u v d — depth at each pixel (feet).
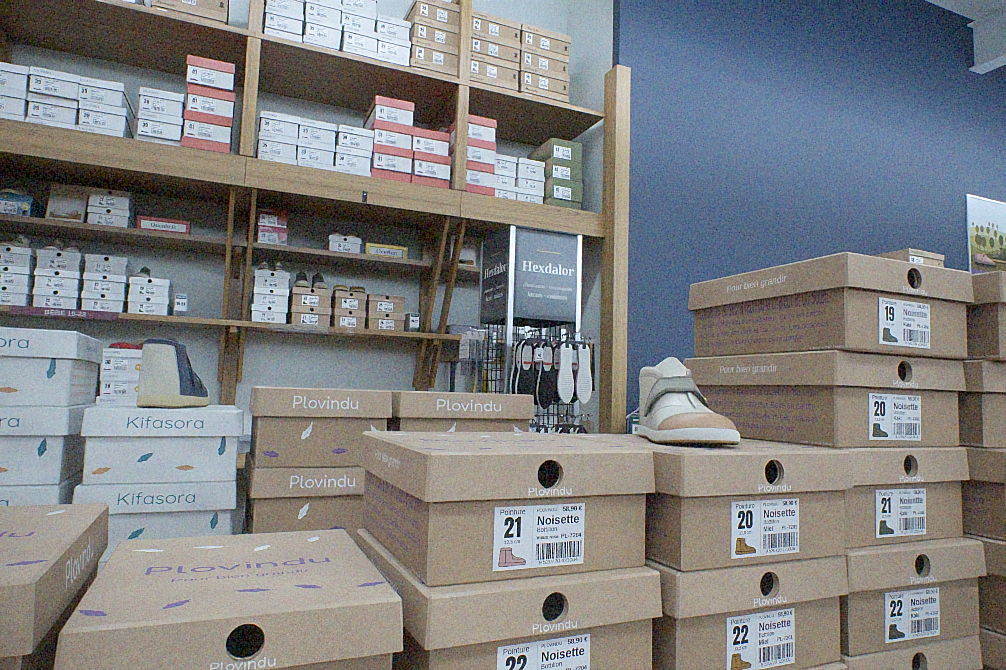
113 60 10.901
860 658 1.765
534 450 1.470
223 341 10.790
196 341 11.161
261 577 1.390
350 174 10.445
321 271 12.085
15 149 8.672
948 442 2.024
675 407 1.878
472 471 1.378
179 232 10.410
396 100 11.090
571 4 14.509
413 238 12.841
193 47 10.401
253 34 10.033
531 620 1.367
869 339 1.863
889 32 15.796
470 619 1.313
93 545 1.519
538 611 1.376
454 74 11.779
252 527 2.579
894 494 1.901
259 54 10.063
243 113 9.906
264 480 2.554
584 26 13.889
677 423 1.753
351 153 10.751
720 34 13.606
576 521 1.482
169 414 2.527
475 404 2.969
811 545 1.681
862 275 1.849
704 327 2.362
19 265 9.444
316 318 11.067
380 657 1.258
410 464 1.451
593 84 13.375
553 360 9.046
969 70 16.977
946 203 16.200
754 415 2.115
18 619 1.033
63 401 2.430
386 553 1.610
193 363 11.118
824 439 1.870
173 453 2.533
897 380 1.926
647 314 12.357
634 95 12.605
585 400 9.152
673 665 1.517
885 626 1.804
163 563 1.469
